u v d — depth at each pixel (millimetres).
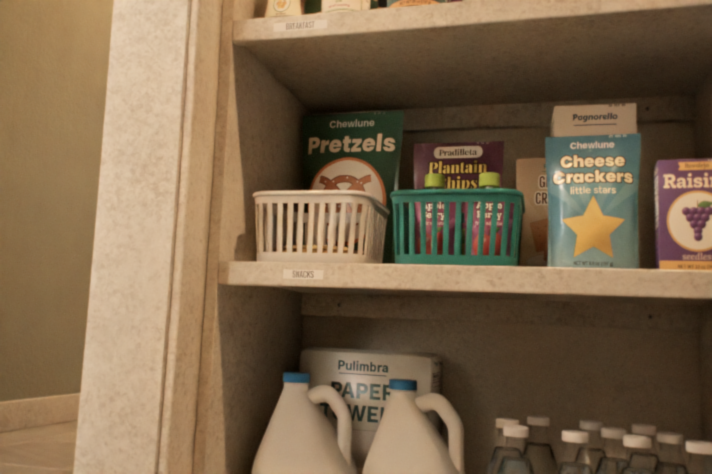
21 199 2199
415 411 1028
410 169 1374
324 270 973
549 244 960
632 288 865
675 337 1210
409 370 1173
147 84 971
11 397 2163
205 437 987
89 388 932
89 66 2526
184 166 946
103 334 937
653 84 1195
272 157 1222
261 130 1173
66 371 2410
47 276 2315
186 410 943
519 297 1204
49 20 2324
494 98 1292
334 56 1131
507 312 1268
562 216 940
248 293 1123
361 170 1244
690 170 899
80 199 2477
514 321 1263
